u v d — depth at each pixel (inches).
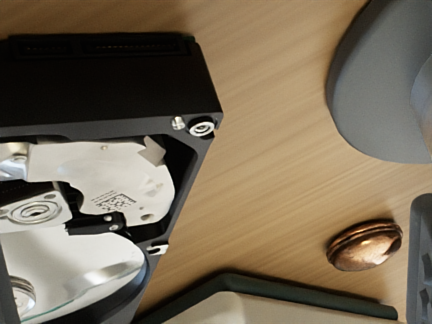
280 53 10.46
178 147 10.35
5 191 9.51
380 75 10.91
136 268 12.00
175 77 9.22
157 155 9.86
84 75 8.83
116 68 9.00
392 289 19.65
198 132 9.37
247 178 12.85
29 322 12.35
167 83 9.15
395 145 12.70
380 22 10.03
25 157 8.95
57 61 8.79
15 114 8.39
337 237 15.75
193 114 9.12
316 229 15.30
